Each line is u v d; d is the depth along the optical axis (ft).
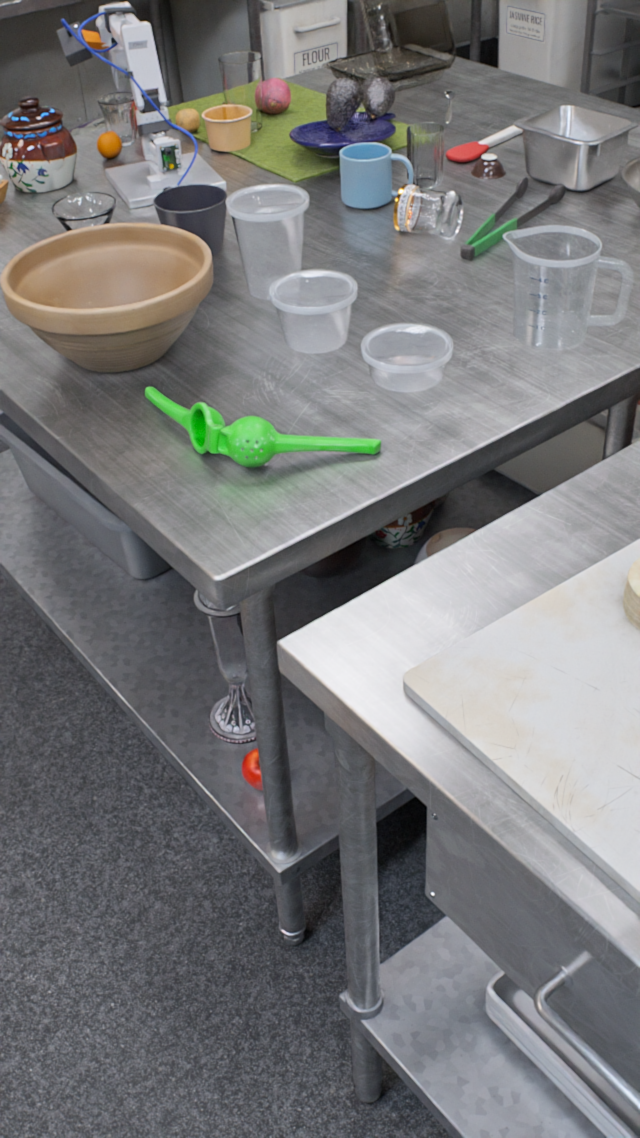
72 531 7.553
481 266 5.744
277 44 12.426
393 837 6.473
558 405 4.690
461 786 3.007
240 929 6.052
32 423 4.853
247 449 4.305
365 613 3.555
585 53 13.384
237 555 4.019
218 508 4.242
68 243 5.292
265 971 5.851
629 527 3.828
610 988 2.793
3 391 5.007
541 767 2.989
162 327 4.833
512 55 14.143
